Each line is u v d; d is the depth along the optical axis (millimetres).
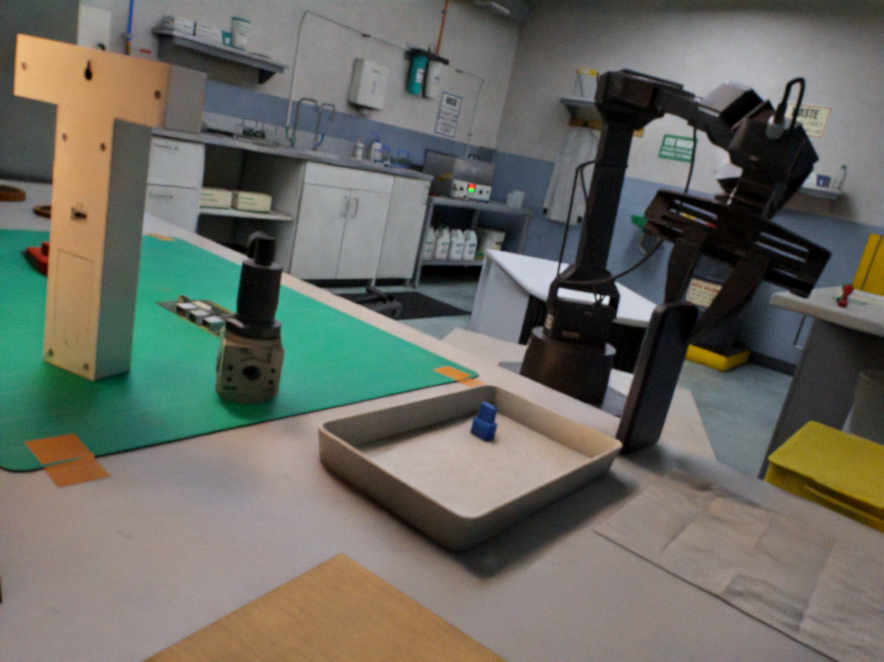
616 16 5758
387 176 4716
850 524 505
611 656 305
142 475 368
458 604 318
